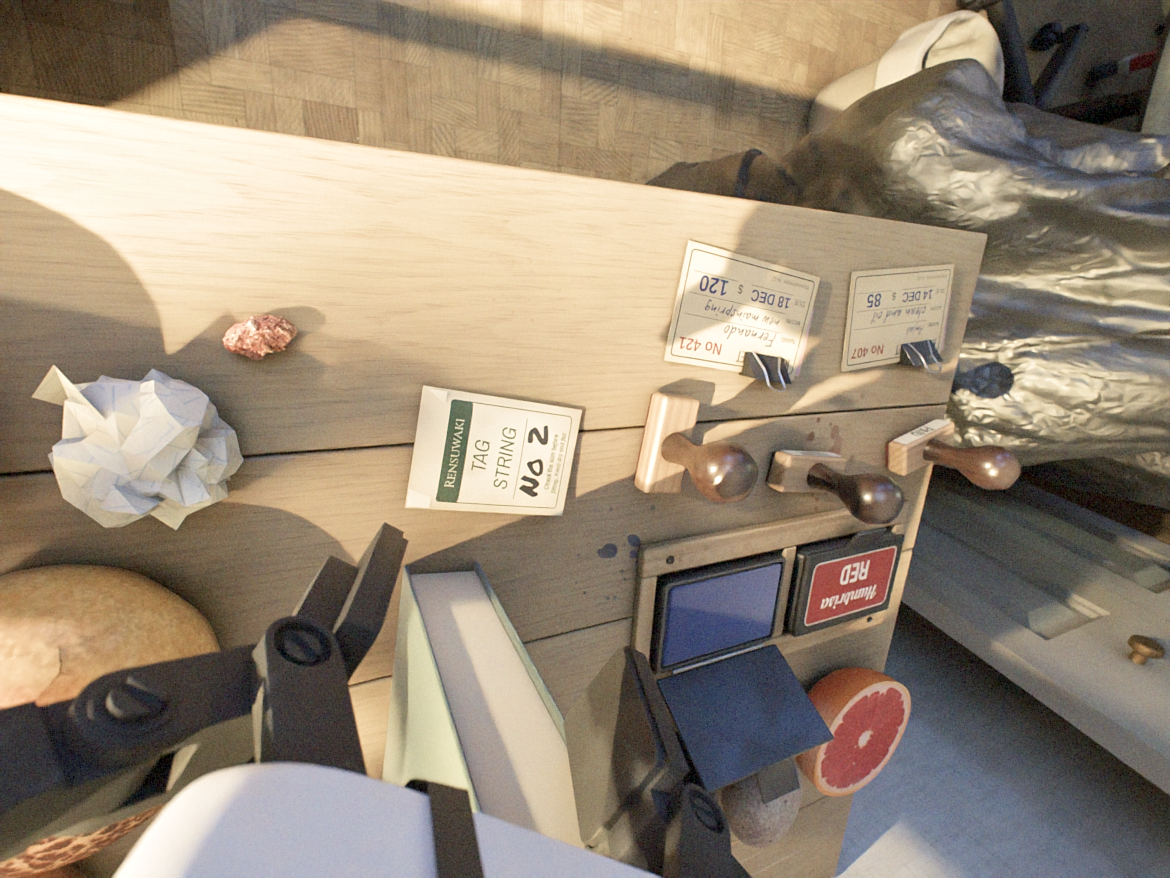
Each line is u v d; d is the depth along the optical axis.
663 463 0.309
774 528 0.379
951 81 0.557
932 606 0.743
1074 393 0.489
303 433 0.241
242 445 0.232
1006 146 0.517
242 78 0.772
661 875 0.110
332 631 0.099
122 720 0.067
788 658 0.440
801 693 0.378
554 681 0.342
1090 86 1.571
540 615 0.323
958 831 0.647
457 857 0.063
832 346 0.366
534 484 0.287
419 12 0.840
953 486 1.108
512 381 0.276
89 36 0.697
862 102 0.633
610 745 0.133
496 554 0.299
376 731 0.297
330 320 0.234
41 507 0.209
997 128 0.527
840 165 0.660
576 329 0.283
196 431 0.194
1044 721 0.826
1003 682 0.907
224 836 0.053
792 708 0.368
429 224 0.240
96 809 0.067
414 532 0.276
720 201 0.299
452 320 0.255
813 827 0.533
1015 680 0.657
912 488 0.449
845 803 0.548
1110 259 0.488
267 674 0.078
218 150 0.203
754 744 0.344
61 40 0.688
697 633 0.366
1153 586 0.859
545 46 0.929
